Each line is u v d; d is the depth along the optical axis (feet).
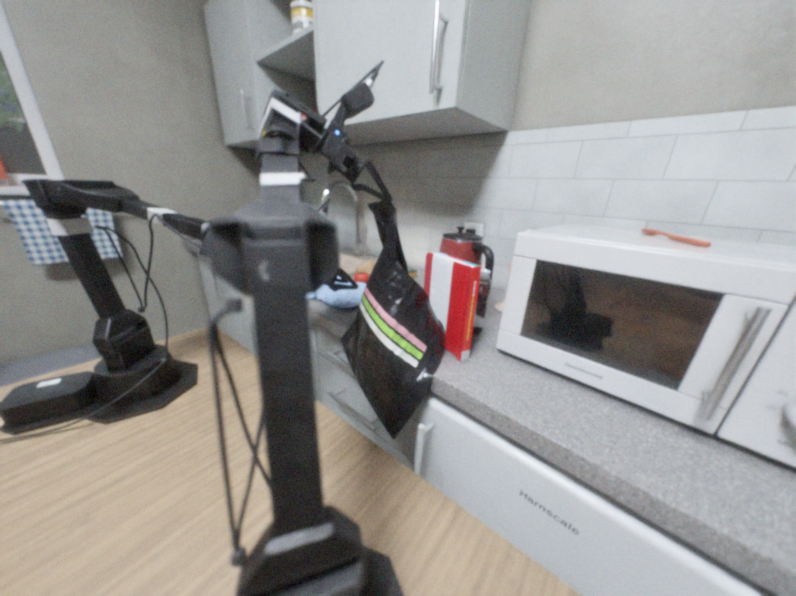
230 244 0.719
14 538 1.234
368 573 0.969
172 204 5.117
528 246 1.744
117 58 4.196
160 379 2.056
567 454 1.330
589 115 2.552
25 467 1.531
